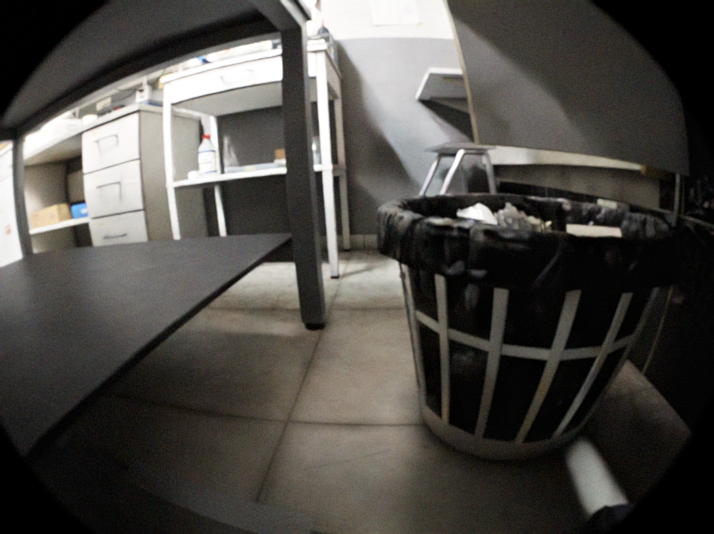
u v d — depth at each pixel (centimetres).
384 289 103.0
